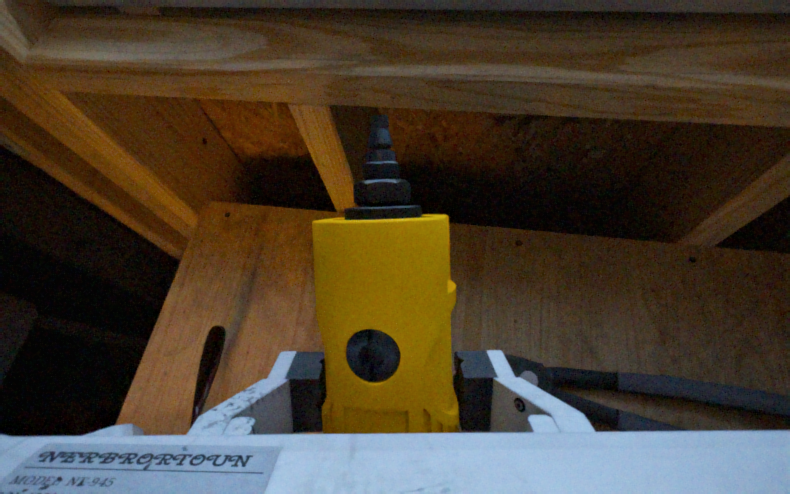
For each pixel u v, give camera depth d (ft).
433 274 0.328
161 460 0.237
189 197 1.932
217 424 0.304
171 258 4.370
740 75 0.883
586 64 0.940
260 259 1.649
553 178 2.030
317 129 1.231
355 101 1.096
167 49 1.111
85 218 3.360
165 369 1.493
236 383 1.446
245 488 0.219
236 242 1.694
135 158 1.593
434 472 0.229
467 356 0.404
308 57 1.042
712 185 1.340
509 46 0.988
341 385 0.335
